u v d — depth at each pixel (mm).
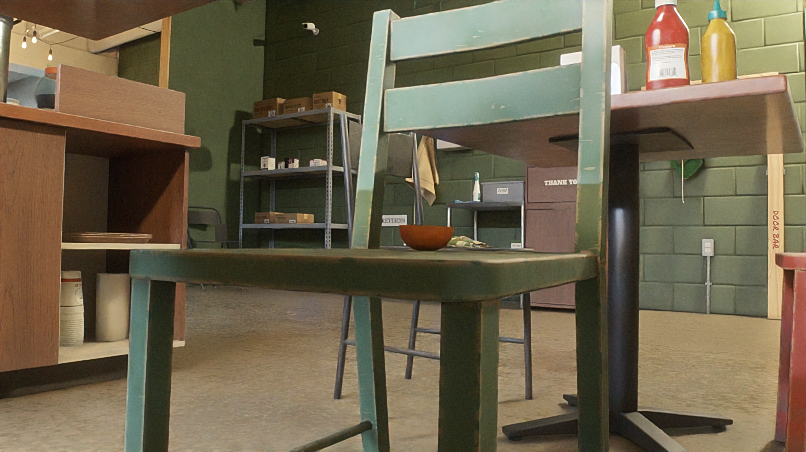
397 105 959
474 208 4826
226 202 6296
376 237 950
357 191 959
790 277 1392
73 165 2267
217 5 6200
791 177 3877
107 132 1820
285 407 1672
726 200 4095
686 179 4248
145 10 669
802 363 1064
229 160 6332
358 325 949
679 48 1135
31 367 1653
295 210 6370
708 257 4121
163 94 2014
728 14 4122
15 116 1596
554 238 4221
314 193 6228
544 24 854
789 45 3904
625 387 1436
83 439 1347
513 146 1585
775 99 1018
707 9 4201
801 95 3857
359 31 5979
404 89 954
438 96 927
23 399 1659
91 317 2321
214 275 541
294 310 4053
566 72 815
